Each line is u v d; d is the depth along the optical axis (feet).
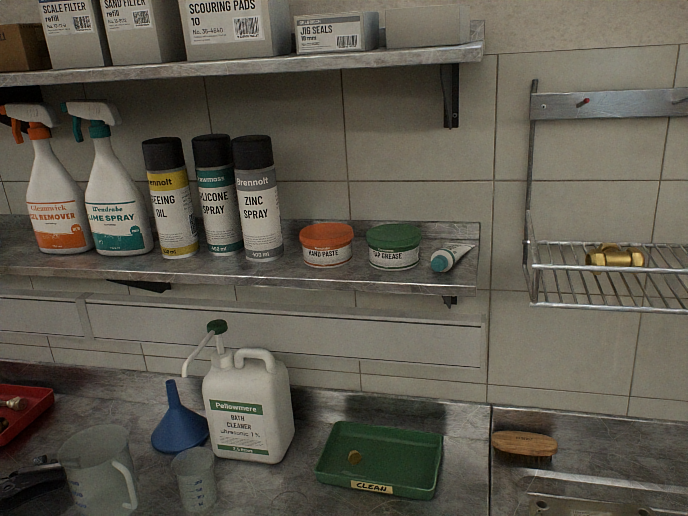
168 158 3.003
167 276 3.017
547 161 2.967
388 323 3.429
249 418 3.436
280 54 2.669
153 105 3.398
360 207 3.318
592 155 2.903
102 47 2.809
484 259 3.249
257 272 2.933
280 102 3.199
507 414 3.530
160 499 3.348
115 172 3.132
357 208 3.325
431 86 2.971
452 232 3.188
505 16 2.783
